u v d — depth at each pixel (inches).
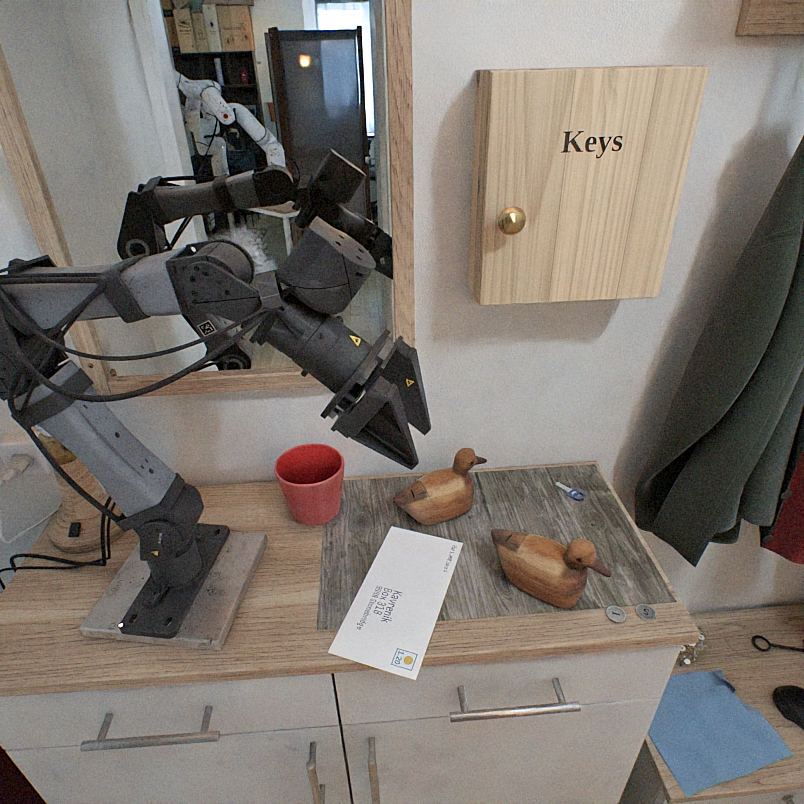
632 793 43.17
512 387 36.23
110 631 27.37
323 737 30.62
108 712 28.05
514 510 34.99
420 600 29.23
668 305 33.90
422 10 25.26
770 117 28.63
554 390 36.57
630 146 25.66
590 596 29.22
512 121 24.79
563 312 33.67
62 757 29.99
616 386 36.74
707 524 33.66
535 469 38.42
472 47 26.15
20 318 19.00
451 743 31.90
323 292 20.05
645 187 26.69
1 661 26.80
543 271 28.58
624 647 27.29
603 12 25.75
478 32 25.85
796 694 41.21
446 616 28.42
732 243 32.09
